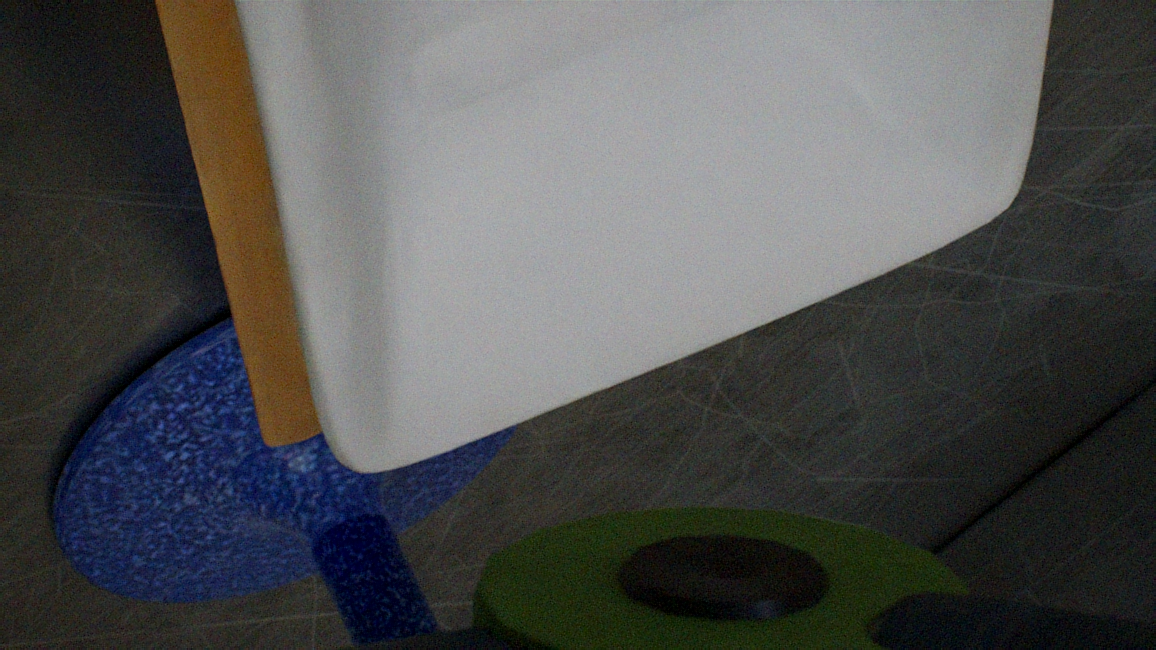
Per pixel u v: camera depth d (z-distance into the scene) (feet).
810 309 1.632
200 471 1.468
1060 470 1.879
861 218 1.280
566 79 1.256
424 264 1.247
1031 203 1.646
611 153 1.266
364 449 1.224
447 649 0.315
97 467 1.442
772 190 1.275
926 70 1.249
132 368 1.415
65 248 1.329
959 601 0.323
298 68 1.023
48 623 1.547
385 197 1.236
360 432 1.212
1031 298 1.725
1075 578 1.859
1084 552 1.860
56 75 1.243
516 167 1.259
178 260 1.369
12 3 1.201
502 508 1.652
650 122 1.271
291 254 1.111
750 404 1.681
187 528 1.501
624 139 1.268
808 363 1.674
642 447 1.666
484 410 1.247
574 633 0.316
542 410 1.257
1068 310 1.754
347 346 1.161
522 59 1.217
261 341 1.212
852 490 1.807
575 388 1.257
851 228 1.279
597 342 1.256
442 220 1.251
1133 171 1.667
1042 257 1.695
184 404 1.430
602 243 1.261
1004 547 1.886
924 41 1.237
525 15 1.207
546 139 1.263
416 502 1.582
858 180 1.281
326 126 1.056
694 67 1.276
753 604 0.321
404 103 1.219
